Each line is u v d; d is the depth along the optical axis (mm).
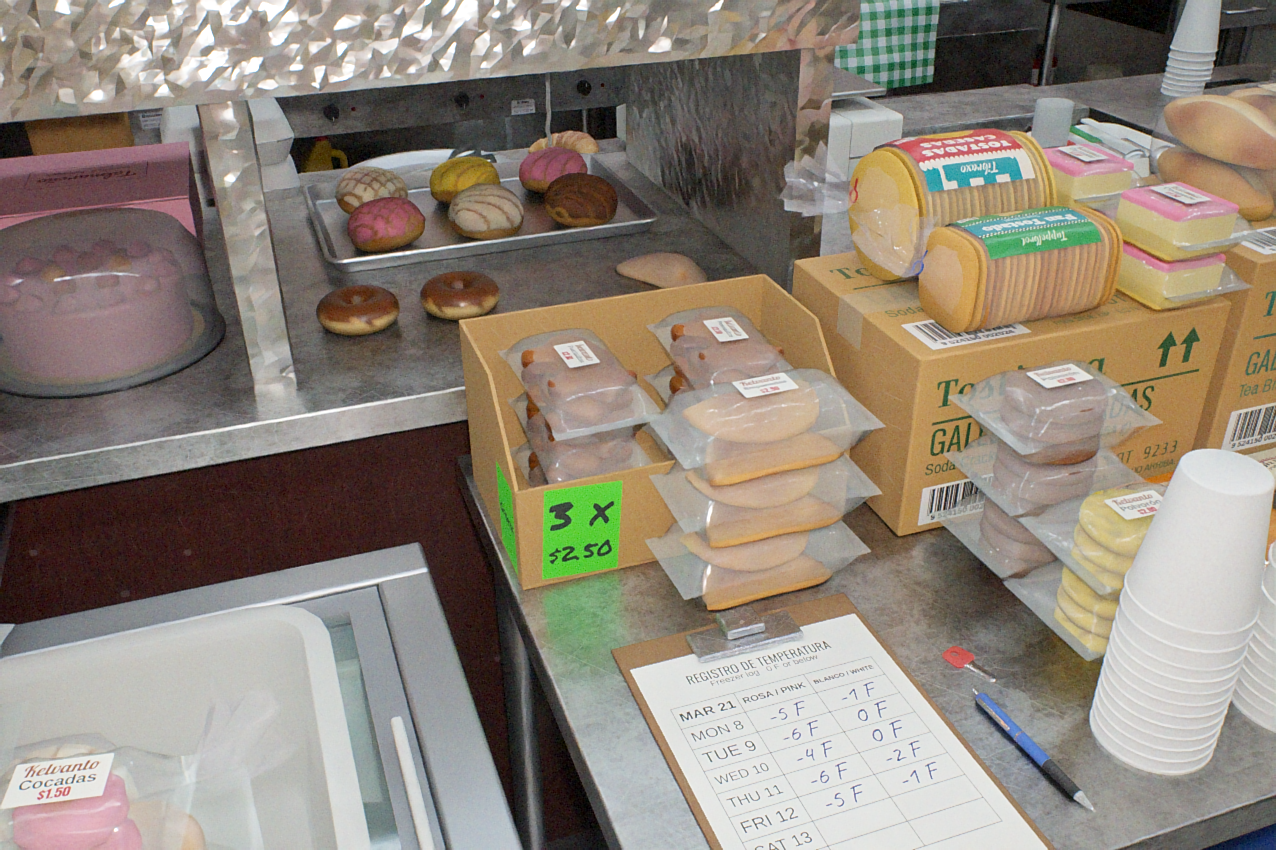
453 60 1106
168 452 1126
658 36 1165
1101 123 2216
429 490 1377
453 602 1468
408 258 1489
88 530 1254
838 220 1828
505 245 1526
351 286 1349
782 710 936
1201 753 875
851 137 1924
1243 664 929
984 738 912
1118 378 1148
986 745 906
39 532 1236
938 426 1095
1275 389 1238
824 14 1213
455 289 1339
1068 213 1098
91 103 1018
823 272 1229
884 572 1100
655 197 1722
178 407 1172
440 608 1078
